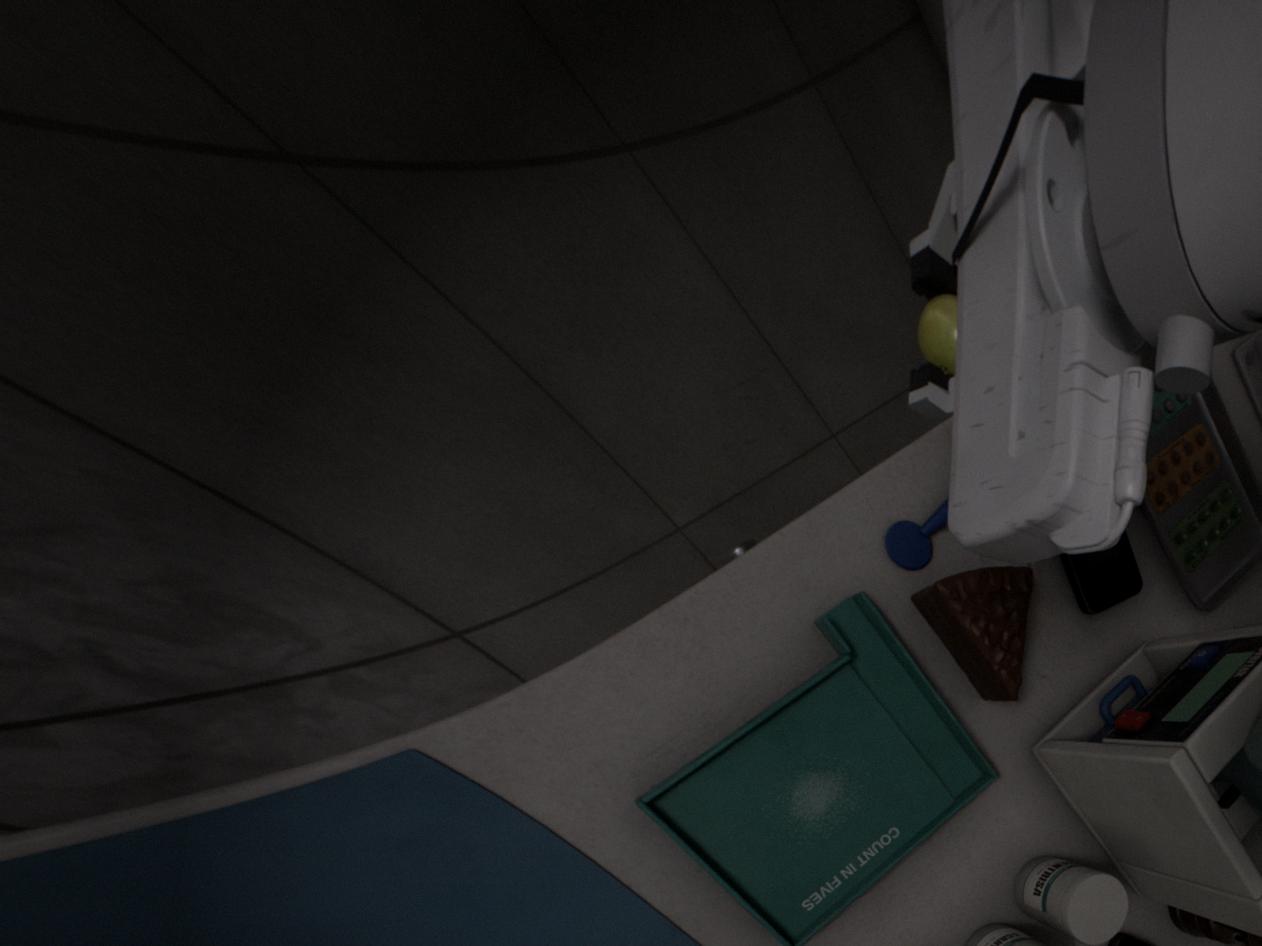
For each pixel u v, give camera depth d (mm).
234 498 1069
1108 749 572
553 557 1174
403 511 1111
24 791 1048
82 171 1055
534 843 480
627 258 1210
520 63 1178
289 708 1087
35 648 1041
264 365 1078
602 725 492
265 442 1076
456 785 460
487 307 1145
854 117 1366
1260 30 191
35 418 1038
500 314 1149
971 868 658
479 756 464
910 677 603
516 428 1152
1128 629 726
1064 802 707
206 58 1087
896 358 1421
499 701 466
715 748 509
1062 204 251
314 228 1098
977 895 665
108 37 1069
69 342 1045
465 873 467
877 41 1387
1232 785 625
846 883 586
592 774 492
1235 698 530
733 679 532
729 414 1278
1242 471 770
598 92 1209
